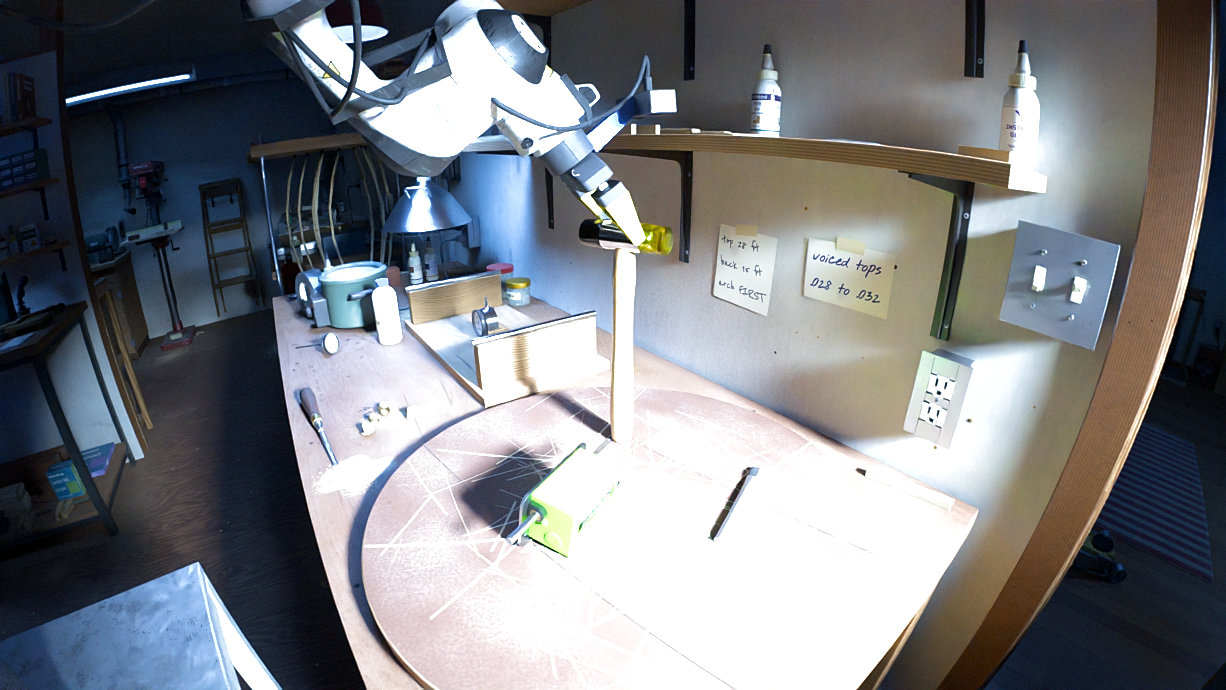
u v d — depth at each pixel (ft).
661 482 2.056
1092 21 1.083
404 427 2.536
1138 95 1.048
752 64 2.310
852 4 1.800
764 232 2.553
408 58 6.393
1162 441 6.738
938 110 1.678
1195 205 0.965
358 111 1.197
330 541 1.723
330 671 3.803
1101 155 1.224
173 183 11.062
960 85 1.571
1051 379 1.562
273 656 3.811
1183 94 0.893
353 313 3.792
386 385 2.979
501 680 1.186
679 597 1.491
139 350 10.528
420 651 1.245
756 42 2.249
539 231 4.395
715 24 2.402
